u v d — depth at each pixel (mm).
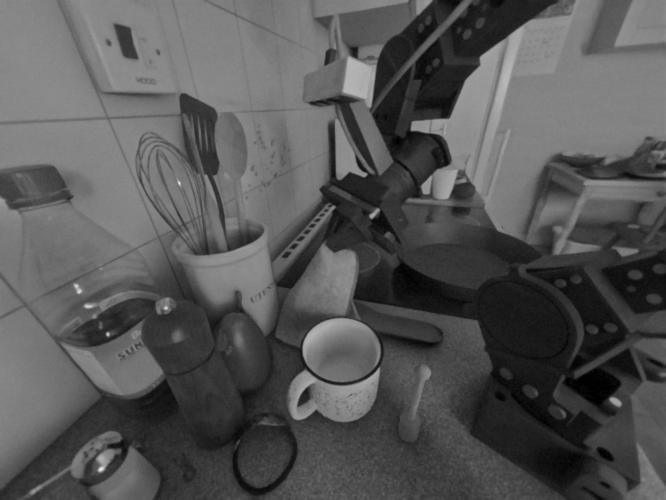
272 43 576
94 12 247
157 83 314
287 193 734
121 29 265
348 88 199
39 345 257
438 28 194
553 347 185
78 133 266
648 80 1710
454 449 256
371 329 297
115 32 265
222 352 284
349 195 291
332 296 320
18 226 233
